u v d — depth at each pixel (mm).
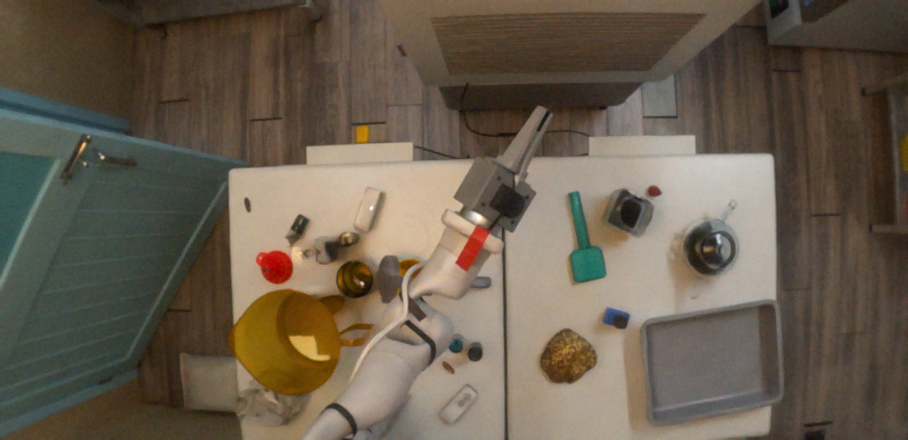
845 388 2084
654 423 1246
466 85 1573
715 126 2135
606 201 1315
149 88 2317
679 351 1297
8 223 1177
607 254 1315
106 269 1707
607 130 2169
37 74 1746
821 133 2098
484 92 1770
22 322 1395
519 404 1330
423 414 1348
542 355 1311
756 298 1285
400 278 1180
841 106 2089
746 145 2127
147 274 1990
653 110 2159
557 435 1323
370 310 1357
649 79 1552
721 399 1285
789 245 2110
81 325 1734
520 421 1330
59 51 1855
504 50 1275
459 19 1063
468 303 1340
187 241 2150
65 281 1524
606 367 1314
